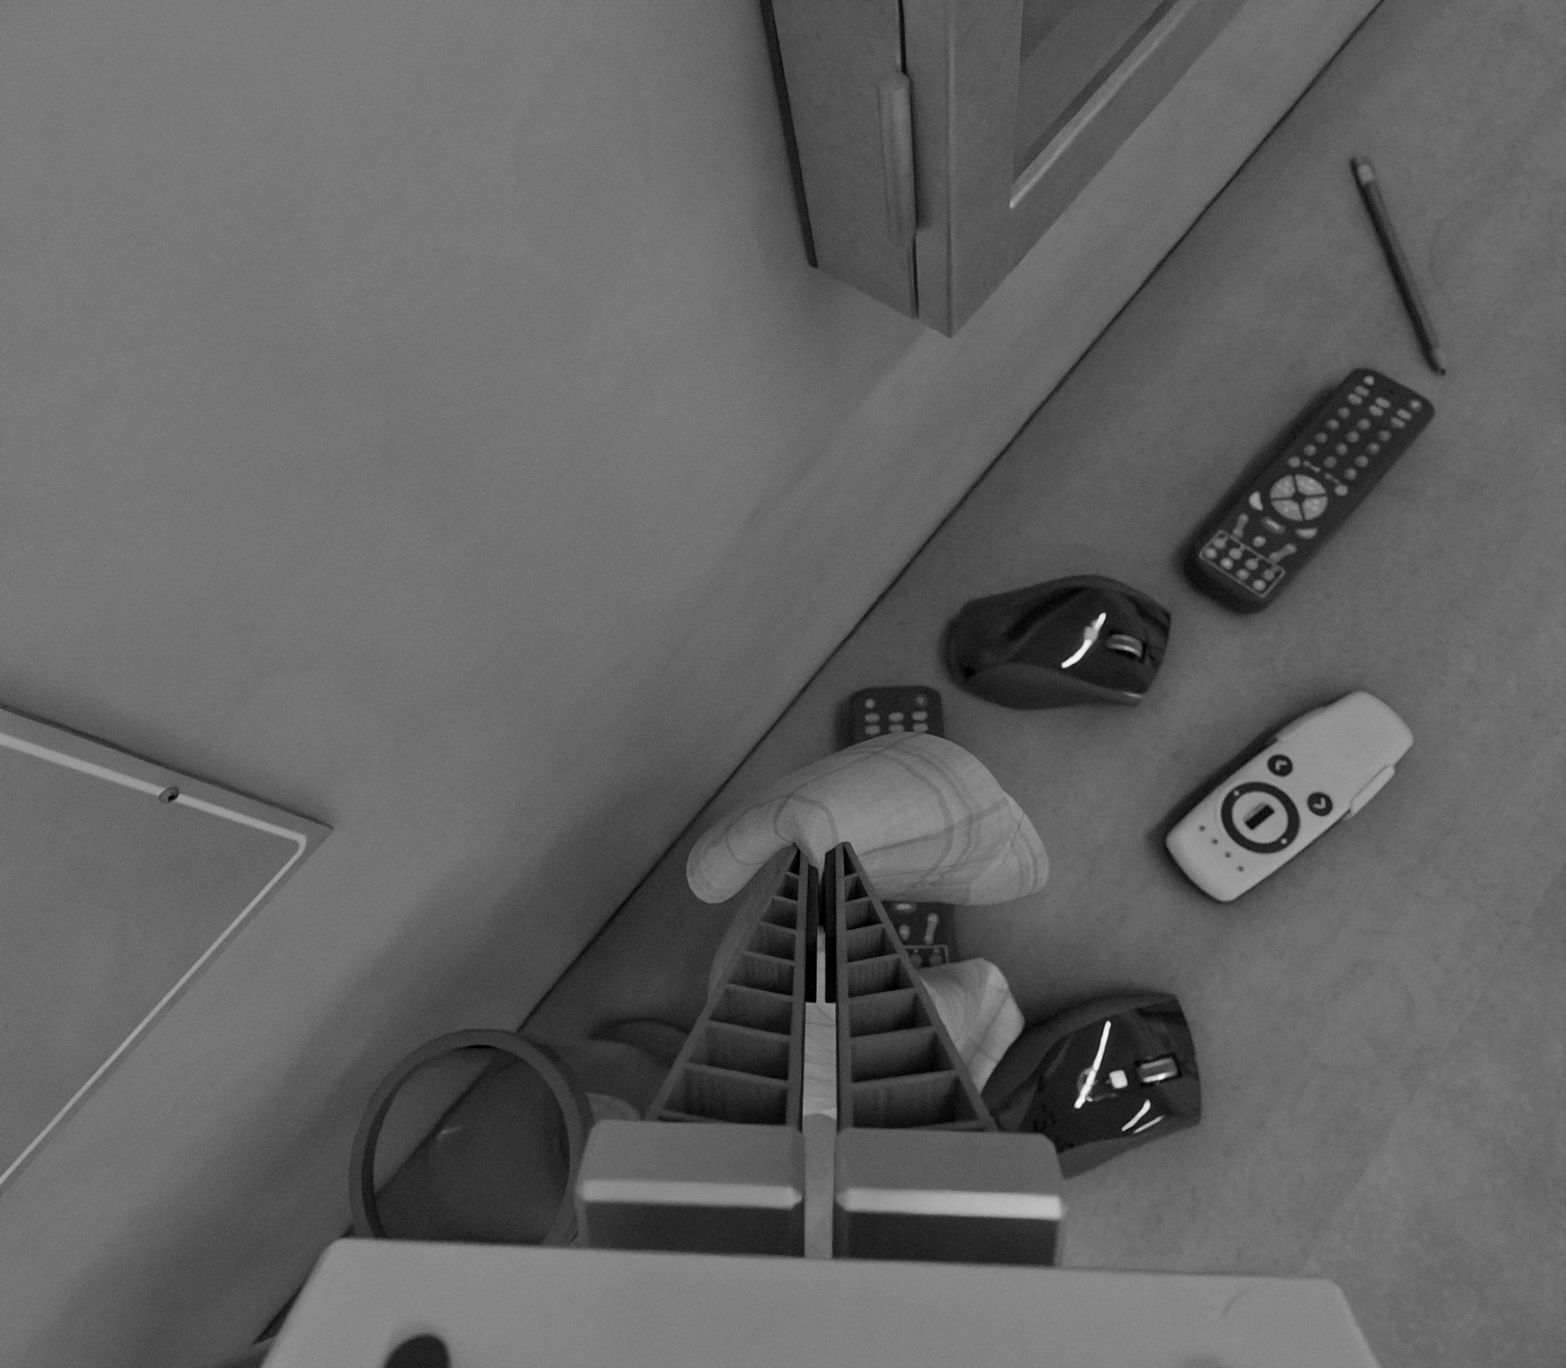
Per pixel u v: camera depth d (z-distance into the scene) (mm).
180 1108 336
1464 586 534
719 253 297
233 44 167
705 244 290
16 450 177
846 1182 113
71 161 158
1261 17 533
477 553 291
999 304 483
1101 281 579
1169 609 558
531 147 224
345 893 339
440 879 384
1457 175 627
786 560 462
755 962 164
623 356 291
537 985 529
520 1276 104
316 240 198
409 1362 93
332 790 302
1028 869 356
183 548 215
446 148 208
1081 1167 446
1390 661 526
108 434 188
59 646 206
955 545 596
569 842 456
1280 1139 458
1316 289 615
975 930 515
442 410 249
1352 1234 1092
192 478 207
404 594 277
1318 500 541
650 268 278
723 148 273
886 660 577
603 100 232
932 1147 117
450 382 246
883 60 236
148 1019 288
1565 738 497
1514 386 569
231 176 179
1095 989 495
